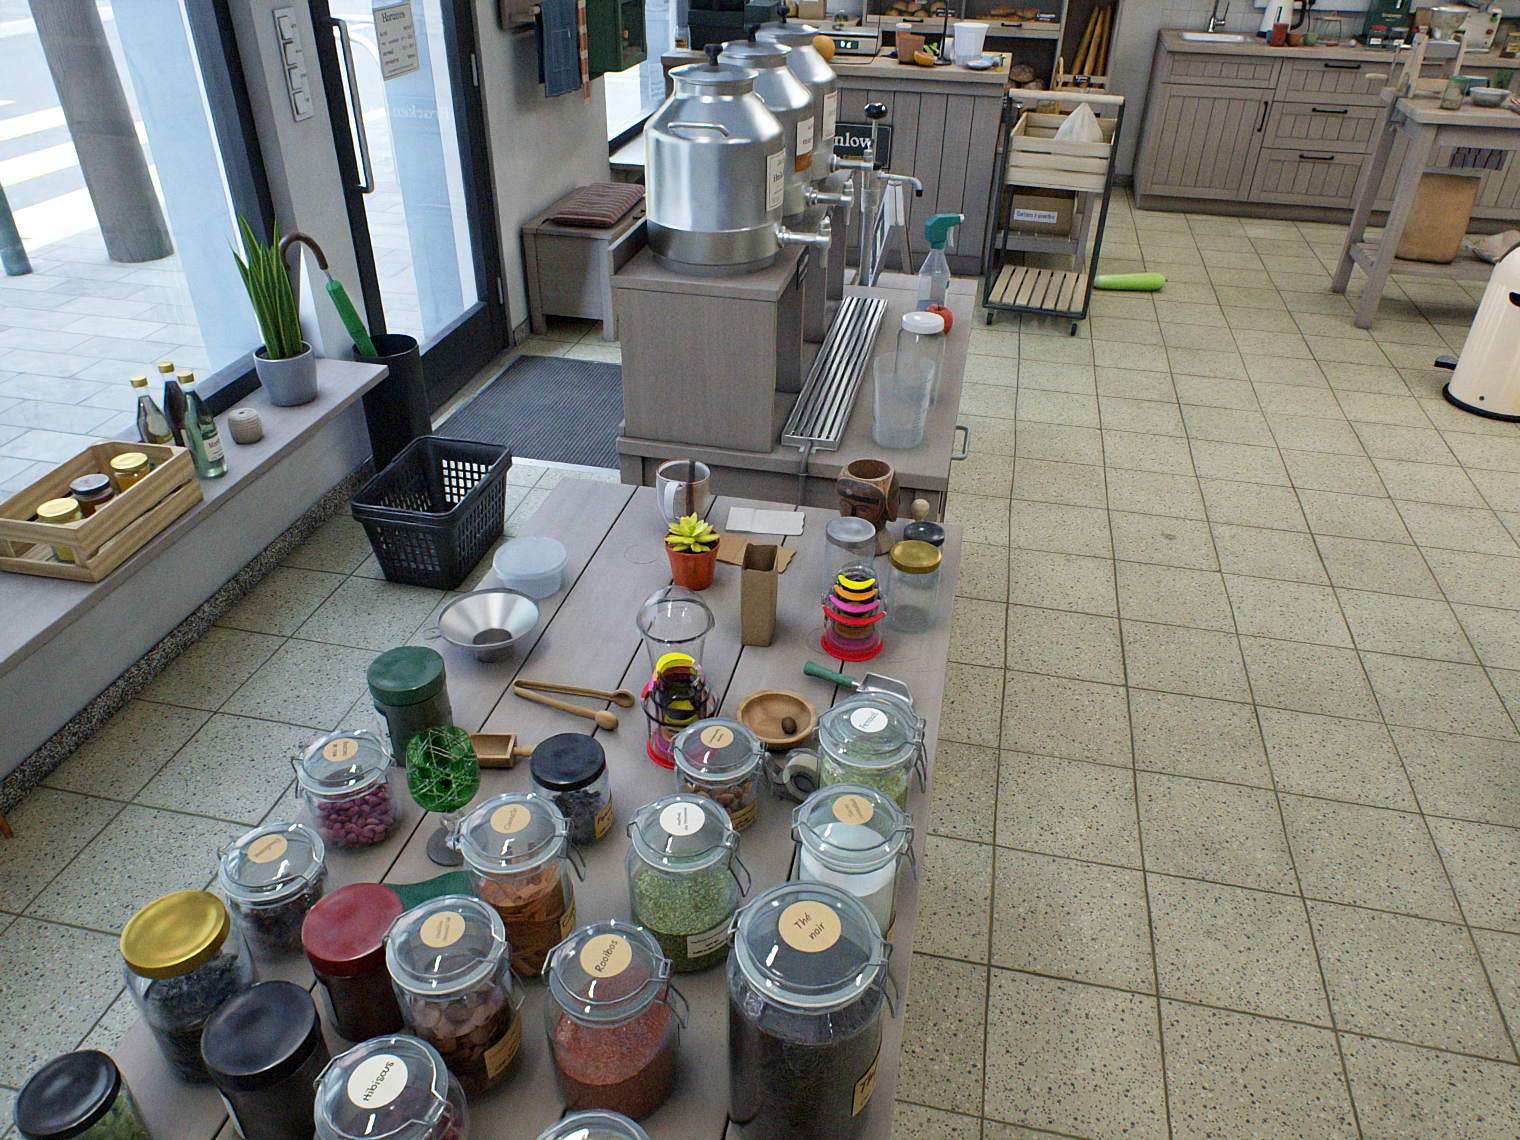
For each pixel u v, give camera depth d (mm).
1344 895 2164
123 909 2083
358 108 3120
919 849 1242
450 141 4081
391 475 3054
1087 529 3336
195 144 2924
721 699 1458
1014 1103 1789
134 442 2444
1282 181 6150
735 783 1209
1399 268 4725
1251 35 6213
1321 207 6236
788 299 2140
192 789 2351
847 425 2121
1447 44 4501
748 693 1468
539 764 1195
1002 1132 1748
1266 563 3191
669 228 1862
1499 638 2899
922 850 1241
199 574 2784
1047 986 1977
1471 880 2202
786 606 1640
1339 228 6179
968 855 2234
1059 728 2567
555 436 3789
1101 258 5631
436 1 3823
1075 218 5521
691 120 1775
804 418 2094
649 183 1867
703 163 1782
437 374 3923
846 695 1468
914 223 5293
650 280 1882
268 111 2831
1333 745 2534
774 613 1552
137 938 926
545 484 3513
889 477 1704
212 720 2538
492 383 4157
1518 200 5954
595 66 4596
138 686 2610
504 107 4117
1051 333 4721
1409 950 2057
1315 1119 1776
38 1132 836
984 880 2180
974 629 2892
